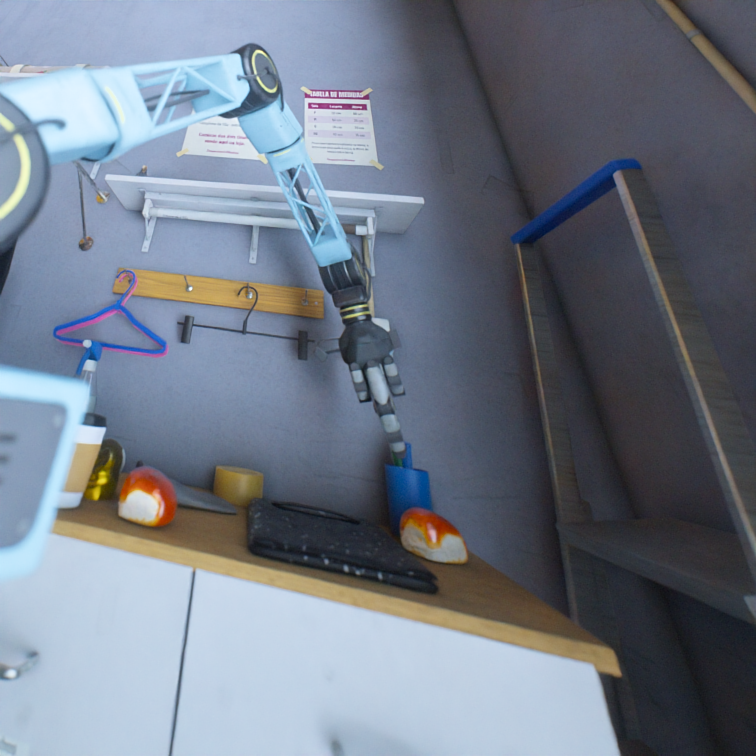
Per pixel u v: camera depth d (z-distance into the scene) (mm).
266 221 1026
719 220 617
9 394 196
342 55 1574
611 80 839
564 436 741
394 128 1330
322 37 1653
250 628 421
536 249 1044
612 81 836
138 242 1171
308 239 770
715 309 617
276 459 837
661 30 730
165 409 911
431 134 1300
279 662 406
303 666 403
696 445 635
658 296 566
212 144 1364
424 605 419
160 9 1899
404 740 371
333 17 1728
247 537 543
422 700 383
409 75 1471
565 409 839
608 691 574
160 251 1147
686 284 563
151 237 1174
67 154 372
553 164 1009
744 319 577
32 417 200
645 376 728
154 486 539
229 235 1155
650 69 748
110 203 1263
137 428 895
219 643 417
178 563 457
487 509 760
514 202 1129
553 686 380
